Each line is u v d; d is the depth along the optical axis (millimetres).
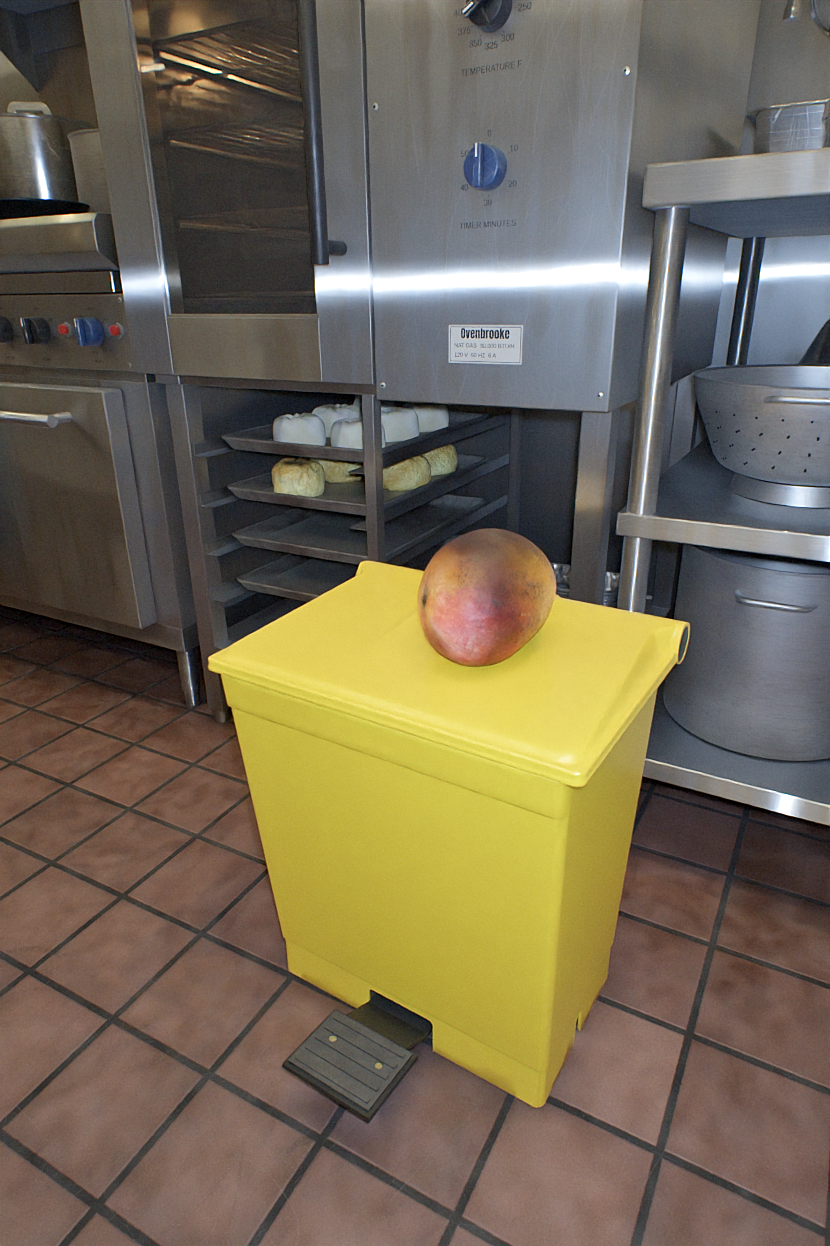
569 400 949
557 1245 710
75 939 1054
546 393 960
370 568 986
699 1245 709
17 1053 898
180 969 1004
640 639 781
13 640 1976
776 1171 767
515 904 713
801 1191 750
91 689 1723
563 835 651
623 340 934
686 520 938
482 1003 805
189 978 991
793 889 1122
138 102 1100
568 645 779
